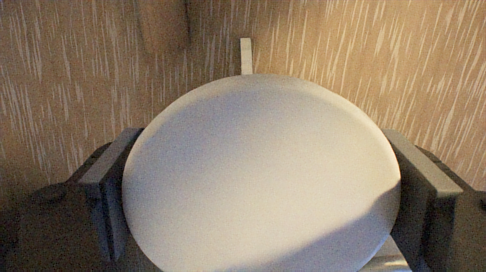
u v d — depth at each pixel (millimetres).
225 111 75
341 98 74
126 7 129
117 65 139
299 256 91
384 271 108
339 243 88
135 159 81
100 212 79
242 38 131
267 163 80
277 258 92
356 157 78
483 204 63
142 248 92
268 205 84
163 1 112
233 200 84
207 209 86
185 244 91
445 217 69
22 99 147
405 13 126
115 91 144
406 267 107
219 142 78
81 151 157
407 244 81
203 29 132
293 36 131
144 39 123
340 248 89
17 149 158
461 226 59
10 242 66
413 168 80
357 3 125
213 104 74
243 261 93
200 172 81
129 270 186
